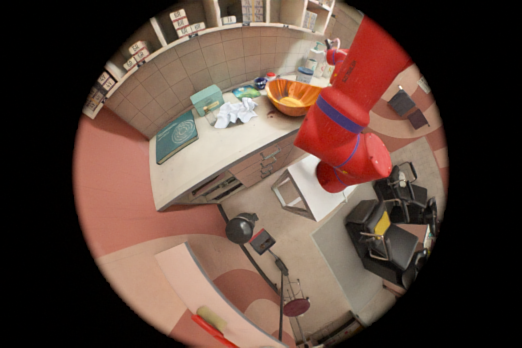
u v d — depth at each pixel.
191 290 0.166
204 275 0.195
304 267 0.940
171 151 0.361
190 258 0.205
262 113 0.446
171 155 0.382
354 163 0.232
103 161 0.122
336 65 0.266
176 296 0.143
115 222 0.116
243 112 0.425
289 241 1.056
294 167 0.477
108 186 0.130
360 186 1.232
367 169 0.210
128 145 0.262
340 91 0.145
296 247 1.030
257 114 0.444
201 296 0.162
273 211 1.163
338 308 0.588
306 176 0.465
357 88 0.112
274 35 0.280
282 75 0.568
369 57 0.056
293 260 0.979
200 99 0.363
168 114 0.412
